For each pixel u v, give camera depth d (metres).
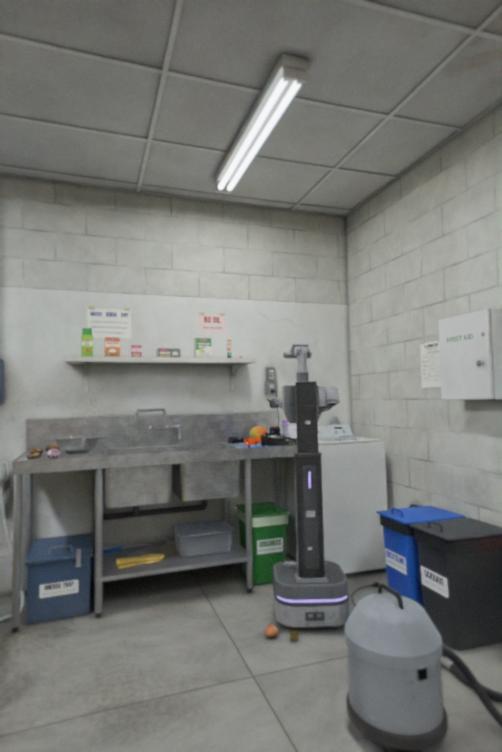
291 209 3.910
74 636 2.567
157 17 1.976
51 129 2.750
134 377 3.469
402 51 2.193
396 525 2.725
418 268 3.201
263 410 3.773
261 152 3.021
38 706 2.004
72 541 3.088
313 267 3.979
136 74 2.303
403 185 3.357
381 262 3.601
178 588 3.160
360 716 1.746
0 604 3.007
